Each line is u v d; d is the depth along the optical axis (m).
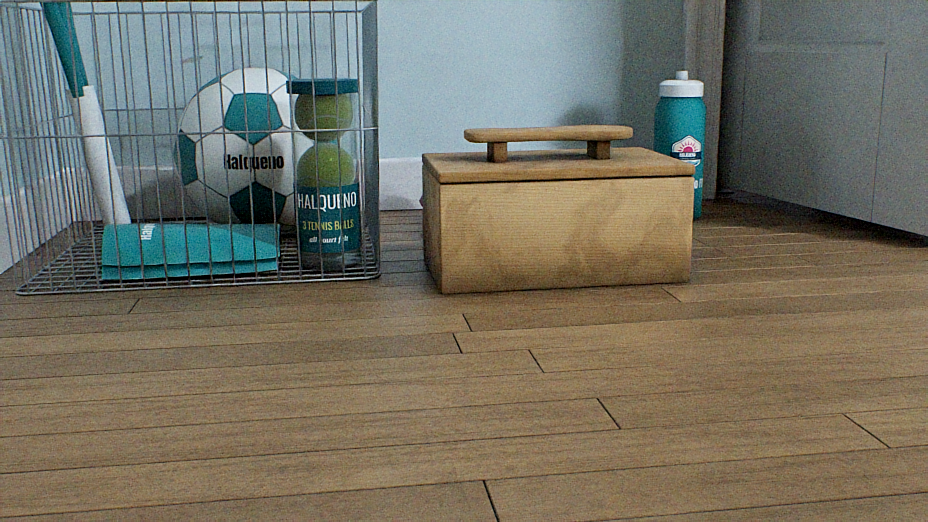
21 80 1.181
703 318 0.862
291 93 0.954
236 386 0.702
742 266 1.055
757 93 1.421
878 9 1.185
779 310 0.884
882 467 0.559
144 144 1.361
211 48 1.345
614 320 0.858
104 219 1.134
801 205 1.436
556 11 1.406
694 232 1.244
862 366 0.731
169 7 1.324
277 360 0.759
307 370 0.735
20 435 0.619
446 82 1.405
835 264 1.060
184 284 1.002
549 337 0.811
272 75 1.163
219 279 1.006
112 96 1.339
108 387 0.703
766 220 1.320
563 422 0.630
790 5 1.347
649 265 0.976
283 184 1.134
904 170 1.152
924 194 1.125
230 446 0.598
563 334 0.818
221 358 0.765
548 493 0.531
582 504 0.518
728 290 0.955
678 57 1.450
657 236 0.970
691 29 1.425
